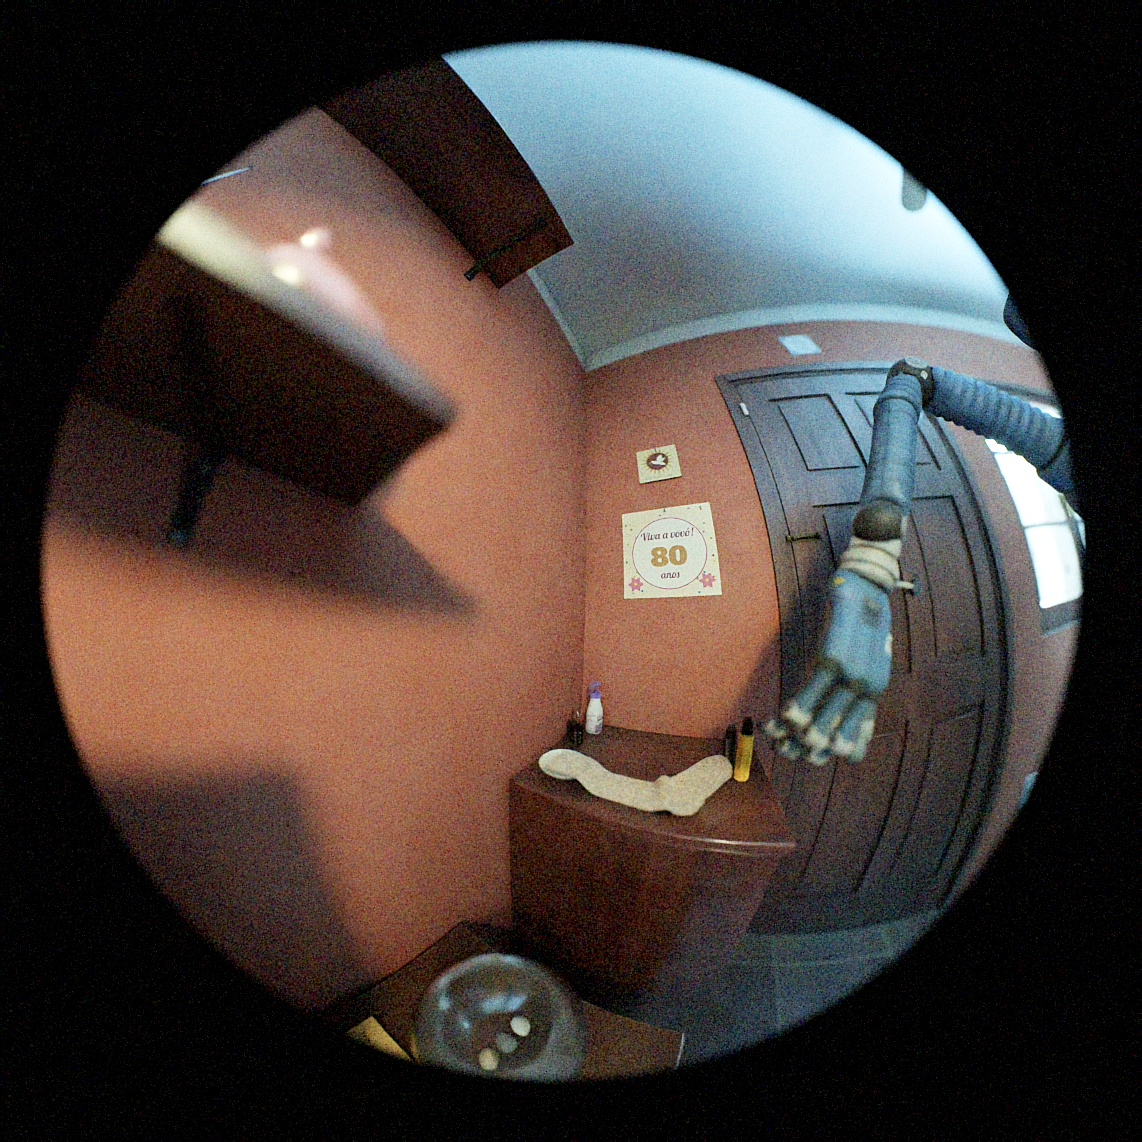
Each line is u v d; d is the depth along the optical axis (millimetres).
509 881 302
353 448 132
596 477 903
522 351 563
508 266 392
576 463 844
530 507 557
